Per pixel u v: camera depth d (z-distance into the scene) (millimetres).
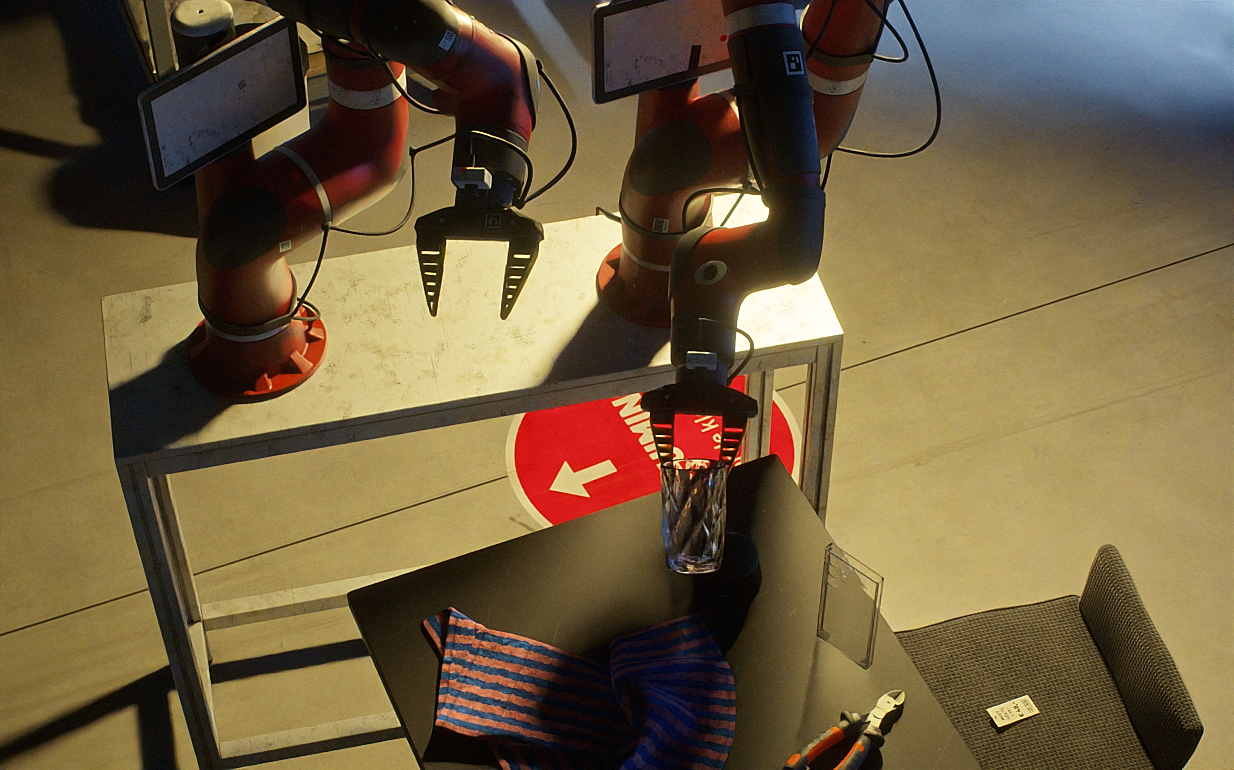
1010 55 5101
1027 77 5037
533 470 4122
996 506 4055
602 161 4800
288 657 3792
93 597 3887
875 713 2455
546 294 3158
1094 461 4139
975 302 4468
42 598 3883
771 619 2571
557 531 2672
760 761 2421
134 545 3979
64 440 4175
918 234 4623
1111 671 3041
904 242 4604
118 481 4097
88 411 4233
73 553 3963
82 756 3629
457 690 2478
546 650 2516
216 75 2685
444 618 2563
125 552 3967
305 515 4037
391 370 3043
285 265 2959
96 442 4172
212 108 2710
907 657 2529
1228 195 4727
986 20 5205
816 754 2407
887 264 4553
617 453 4155
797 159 2529
